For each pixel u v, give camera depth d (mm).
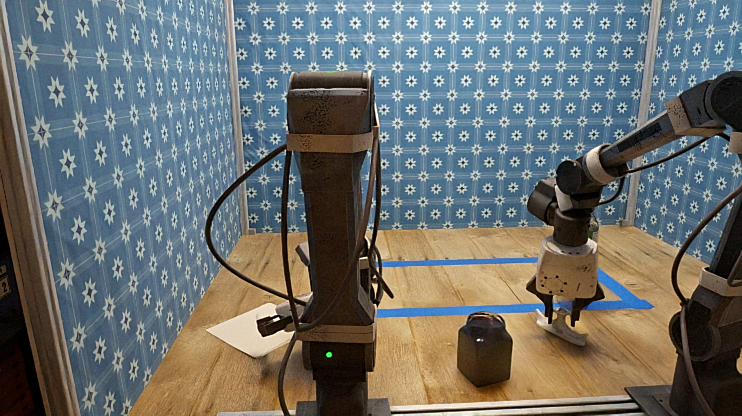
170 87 918
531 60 1452
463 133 1499
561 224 804
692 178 1303
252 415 661
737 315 579
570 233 800
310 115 474
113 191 683
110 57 680
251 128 1464
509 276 1194
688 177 1319
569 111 1497
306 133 473
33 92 507
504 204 1564
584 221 788
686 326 601
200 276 1084
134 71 759
